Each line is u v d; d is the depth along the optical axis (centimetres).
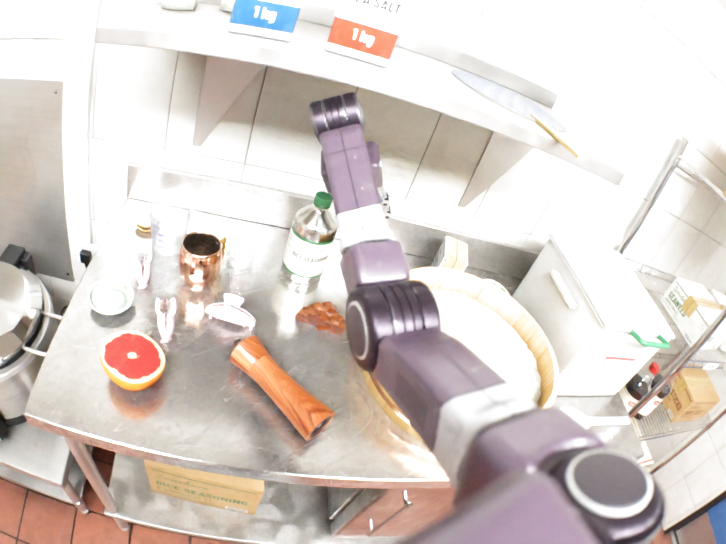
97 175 97.9
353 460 66.6
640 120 94.2
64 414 54.9
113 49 78.0
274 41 55.1
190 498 103.1
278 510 111.8
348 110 58.3
